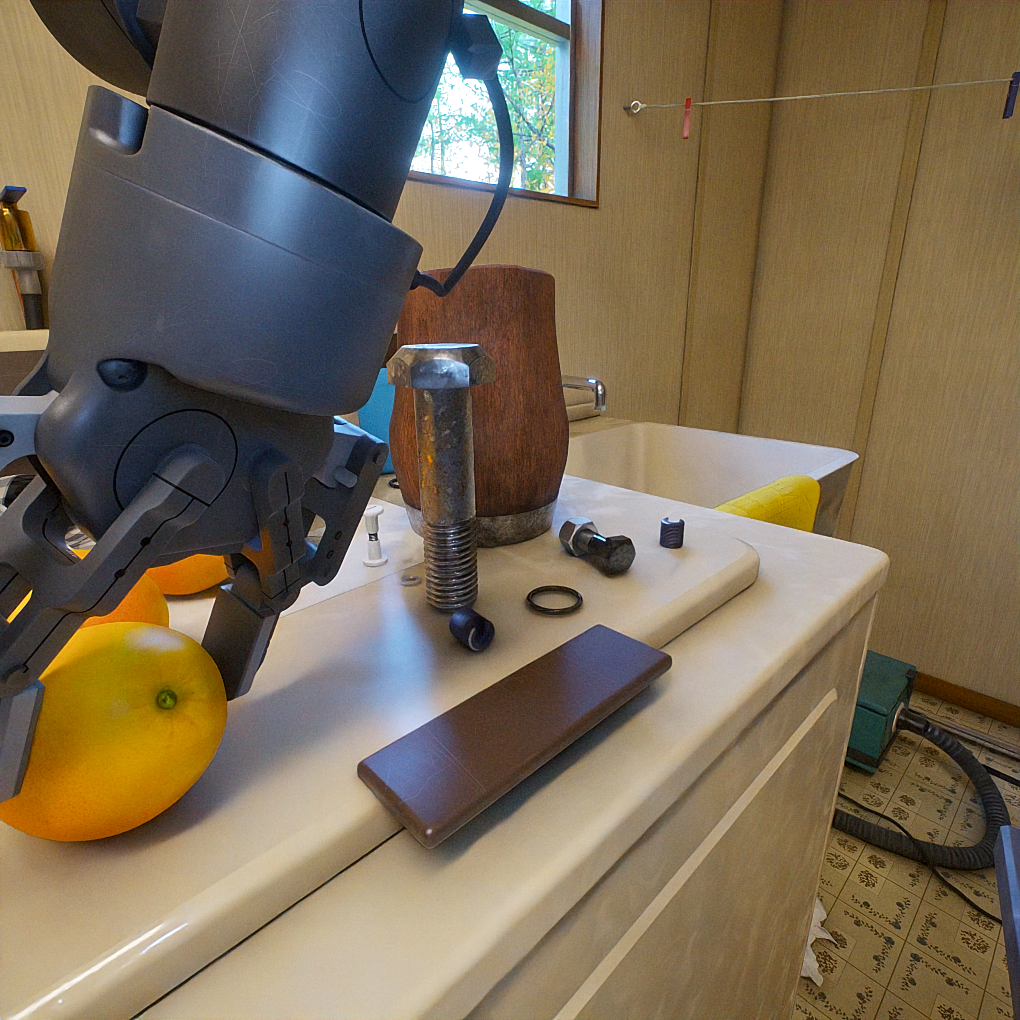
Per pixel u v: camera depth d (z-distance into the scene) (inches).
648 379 60.90
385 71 4.73
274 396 5.03
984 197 55.21
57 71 25.19
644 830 9.19
